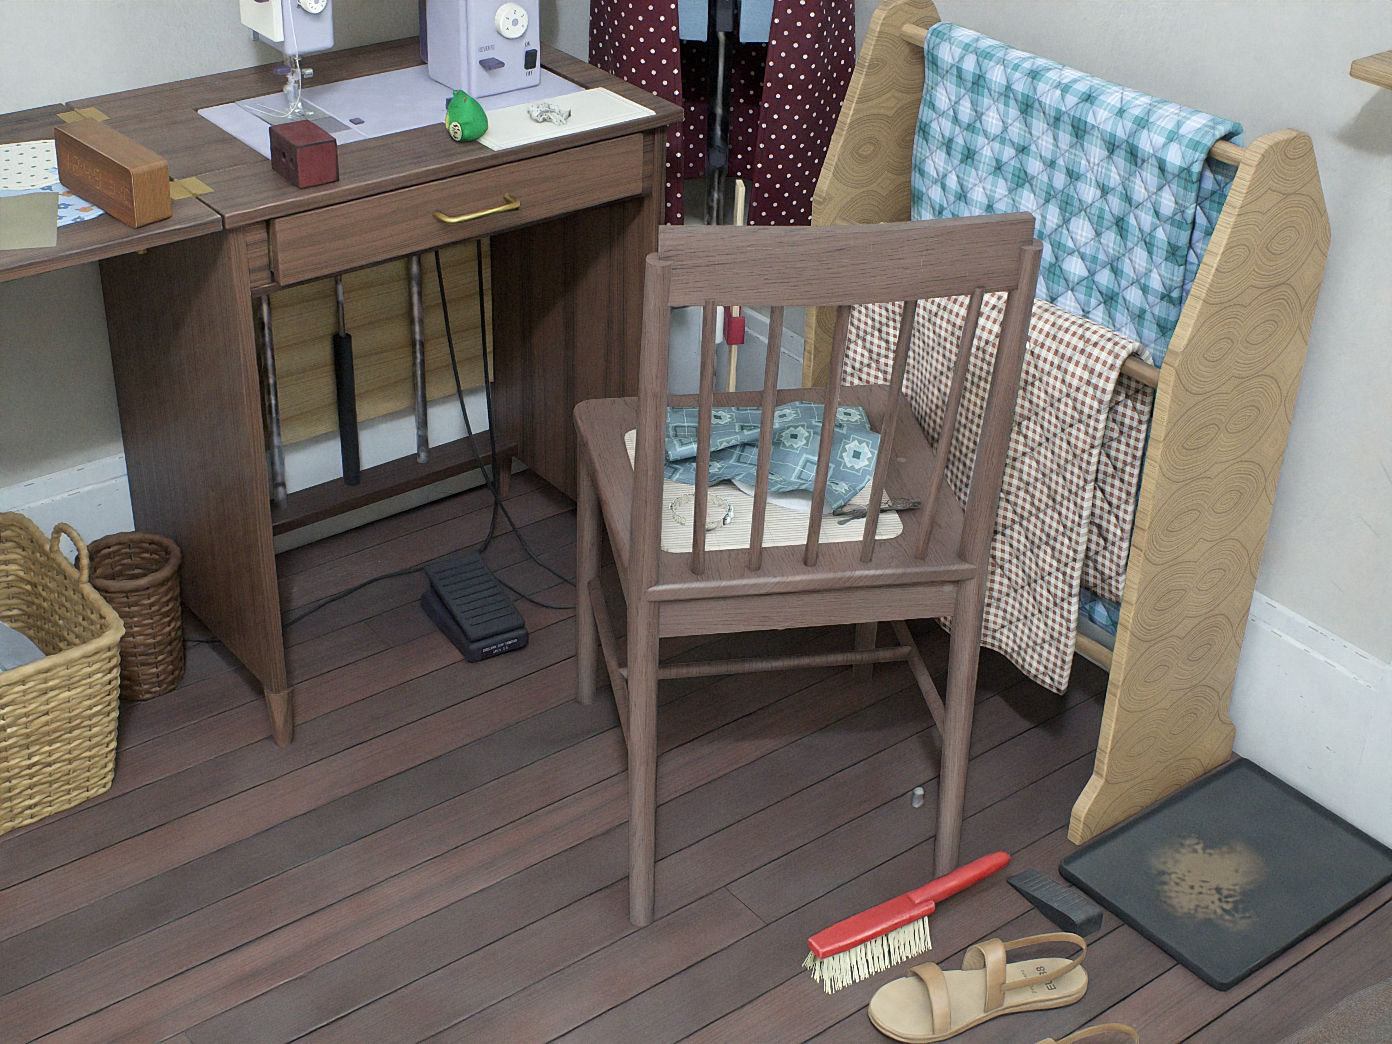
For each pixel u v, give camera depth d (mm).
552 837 2428
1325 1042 2160
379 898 2324
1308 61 2233
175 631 2623
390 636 2789
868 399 2481
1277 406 2290
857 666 2718
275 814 2448
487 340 2998
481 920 2297
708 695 2693
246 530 2413
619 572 2236
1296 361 2273
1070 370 2241
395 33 2727
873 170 2540
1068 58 2515
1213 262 2086
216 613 2591
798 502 2245
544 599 2883
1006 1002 2187
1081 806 2425
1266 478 2346
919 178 2504
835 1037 2157
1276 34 2256
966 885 2286
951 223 1887
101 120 2384
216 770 2518
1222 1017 2202
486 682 2701
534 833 2434
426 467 2965
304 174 2211
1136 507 2360
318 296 2771
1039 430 2317
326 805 2466
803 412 2415
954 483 2449
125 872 2348
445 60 2508
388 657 2745
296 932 2270
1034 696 2716
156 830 2415
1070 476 2296
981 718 2669
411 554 2977
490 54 2479
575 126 2417
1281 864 2424
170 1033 2130
